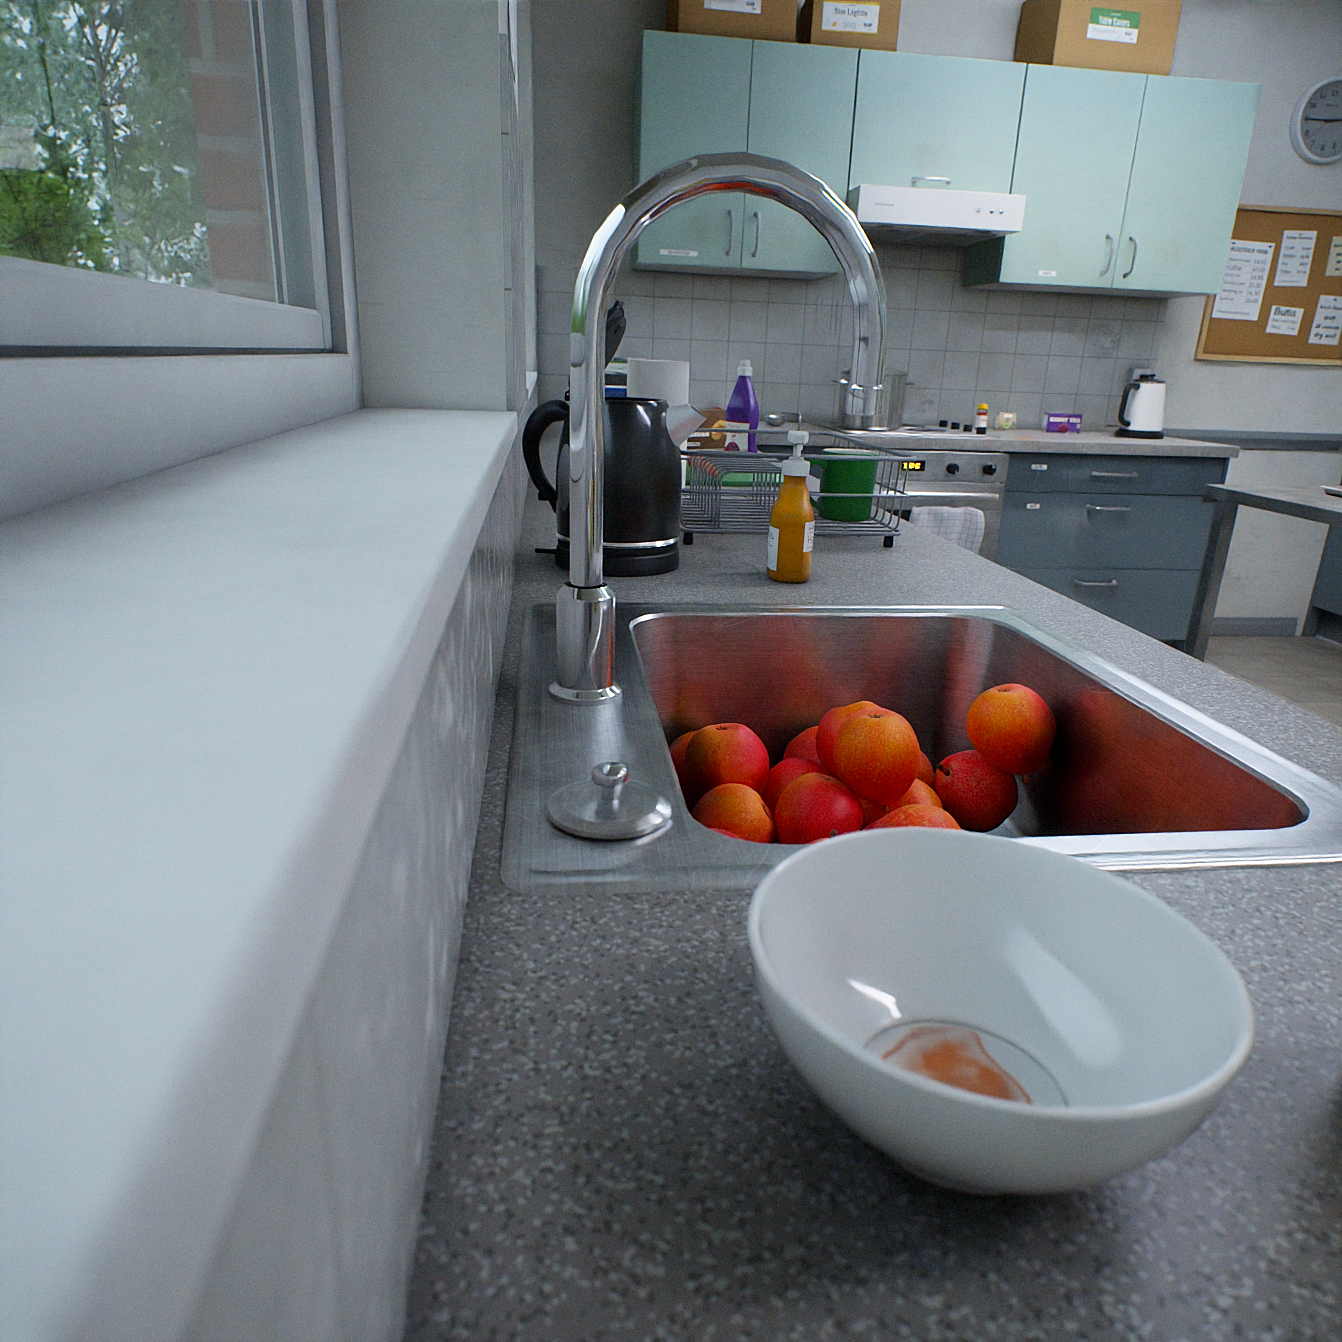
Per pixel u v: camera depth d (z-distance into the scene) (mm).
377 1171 208
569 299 3630
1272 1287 266
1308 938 433
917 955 365
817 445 3321
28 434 372
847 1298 257
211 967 106
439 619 298
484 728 559
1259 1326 254
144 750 161
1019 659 909
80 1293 71
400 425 824
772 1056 346
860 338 635
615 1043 349
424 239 1010
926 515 3451
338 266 956
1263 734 679
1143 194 3475
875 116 3273
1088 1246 276
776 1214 282
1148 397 3701
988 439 3396
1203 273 3597
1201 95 3392
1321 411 4193
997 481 3448
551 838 489
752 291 3709
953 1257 271
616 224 590
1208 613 2412
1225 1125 322
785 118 3238
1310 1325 255
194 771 154
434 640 285
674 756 882
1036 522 3564
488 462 586
